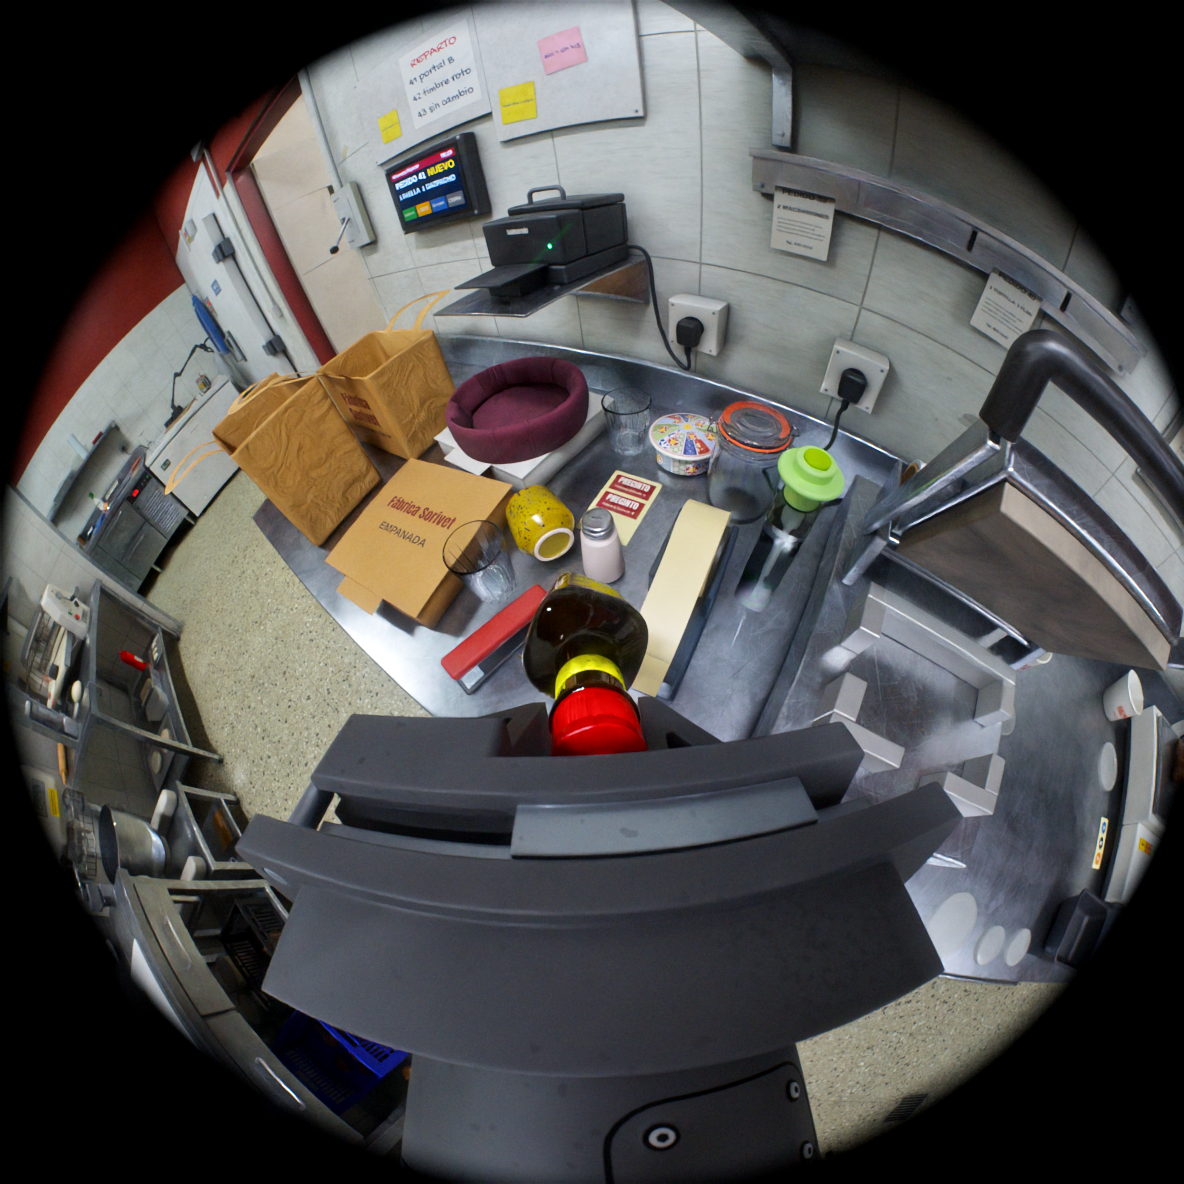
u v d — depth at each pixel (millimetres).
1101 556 95
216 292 1062
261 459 442
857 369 409
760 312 463
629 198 387
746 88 159
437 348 601
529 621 475
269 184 538
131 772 903
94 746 704
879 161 170
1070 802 252
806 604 488
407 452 678
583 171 364
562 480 633
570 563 551
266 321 1250
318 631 1592
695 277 467
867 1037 542
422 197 451
